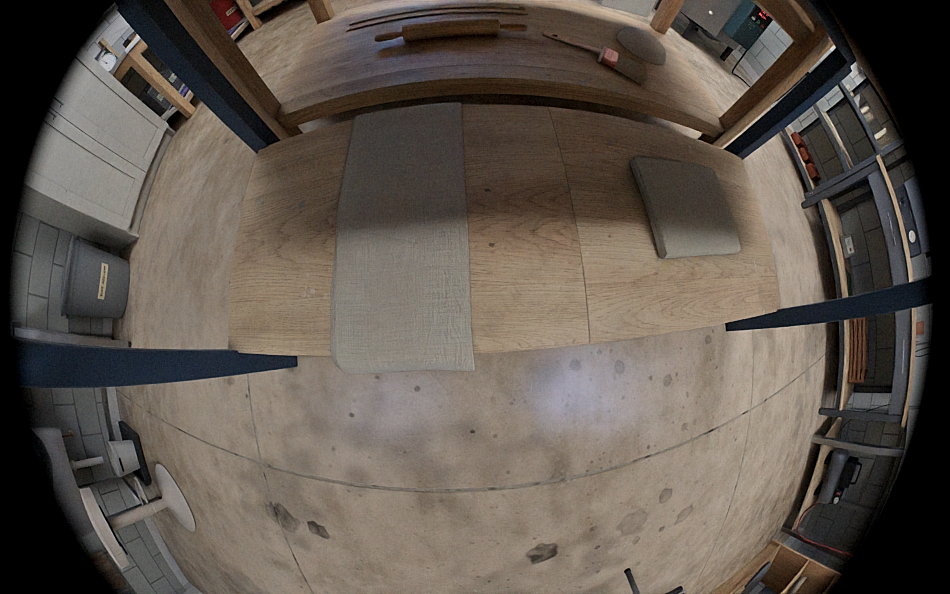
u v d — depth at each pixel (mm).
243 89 337
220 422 574
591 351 614
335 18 554
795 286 639
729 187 447
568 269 414
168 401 572
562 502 557
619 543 525
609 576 500
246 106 345
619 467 570
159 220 686
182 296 632
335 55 506
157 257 658
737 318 401
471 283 411
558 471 572
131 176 516
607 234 423
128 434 494
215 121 757
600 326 401
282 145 455
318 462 570
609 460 573
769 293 409
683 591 404
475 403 598
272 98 436
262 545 503
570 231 423
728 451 556
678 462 562
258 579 459
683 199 406
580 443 582
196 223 673
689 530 513
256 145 438
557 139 450
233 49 240
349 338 393
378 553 528
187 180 708
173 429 555
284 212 430
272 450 570
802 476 470
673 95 491
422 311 402
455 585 511
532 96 723
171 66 123
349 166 437
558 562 522
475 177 436
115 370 114
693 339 615
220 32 179
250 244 423
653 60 500
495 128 452
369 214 424
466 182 434
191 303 629
